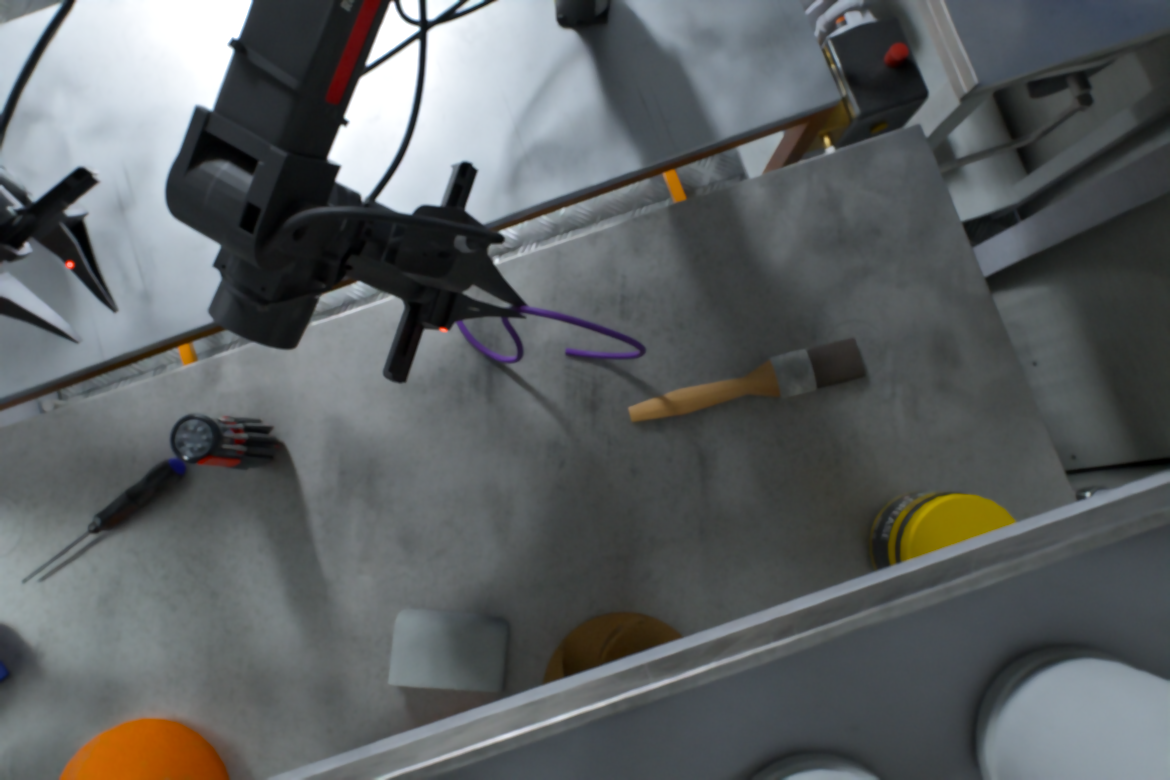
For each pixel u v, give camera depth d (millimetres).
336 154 764
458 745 238
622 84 767
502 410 730
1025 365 1575
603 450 723
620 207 1708
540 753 261
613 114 763
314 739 697
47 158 771
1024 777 231
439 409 731
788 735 260
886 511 691
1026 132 1574
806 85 763
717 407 726
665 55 770
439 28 779
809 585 704
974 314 731
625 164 757
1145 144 1302
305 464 728
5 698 707
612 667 271
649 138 759
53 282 755
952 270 737
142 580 718
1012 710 245
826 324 733
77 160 770
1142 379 1366
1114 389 1417
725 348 733
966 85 798
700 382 729
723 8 775
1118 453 1442
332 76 399
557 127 763
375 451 728
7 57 785
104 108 776
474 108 767
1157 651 261
